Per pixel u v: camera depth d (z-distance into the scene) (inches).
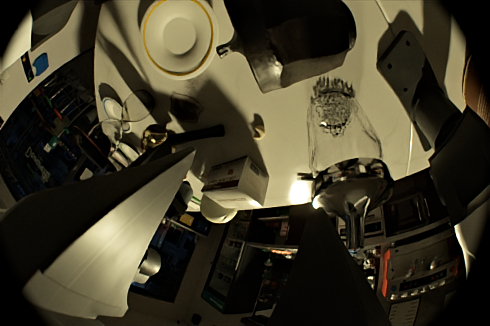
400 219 24.46
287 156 9.57
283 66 2.69
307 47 2.35
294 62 2.65
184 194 17.34
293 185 12.05
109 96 9.57
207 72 6.49
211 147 11.21
